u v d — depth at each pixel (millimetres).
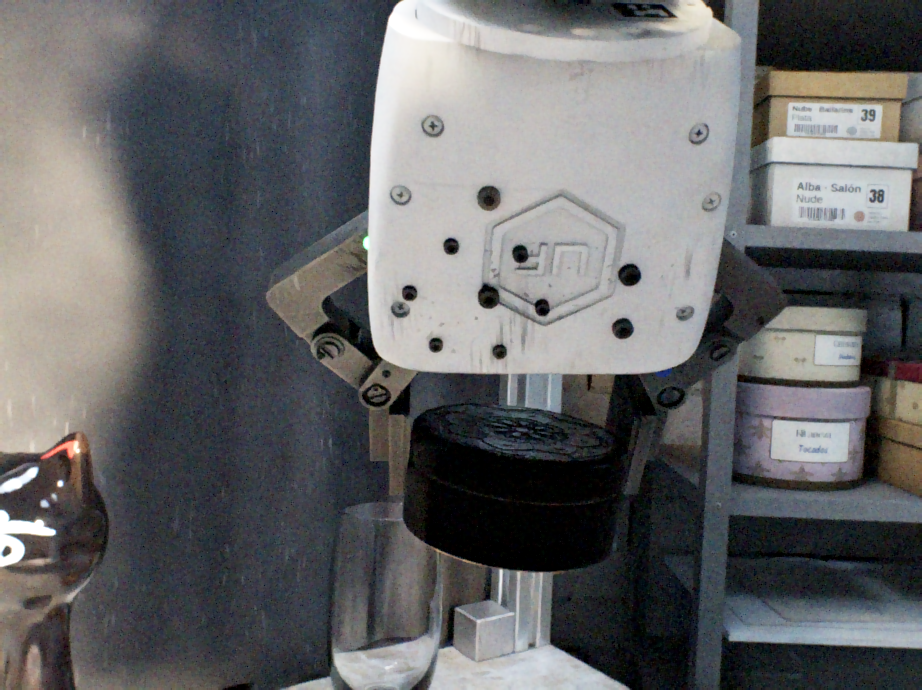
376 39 642
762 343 1220
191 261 571
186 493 580
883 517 1139
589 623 1642
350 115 631
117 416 541
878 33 1332
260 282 608
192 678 592
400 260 220
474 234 215
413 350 237
